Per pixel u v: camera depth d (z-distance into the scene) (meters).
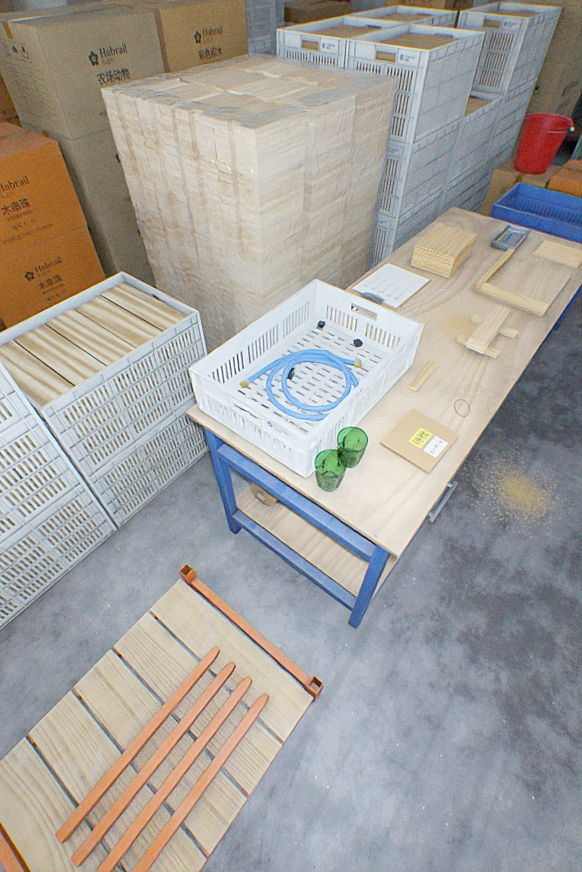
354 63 2.003
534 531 1.933
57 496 1.557
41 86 1.841
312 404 1.309
